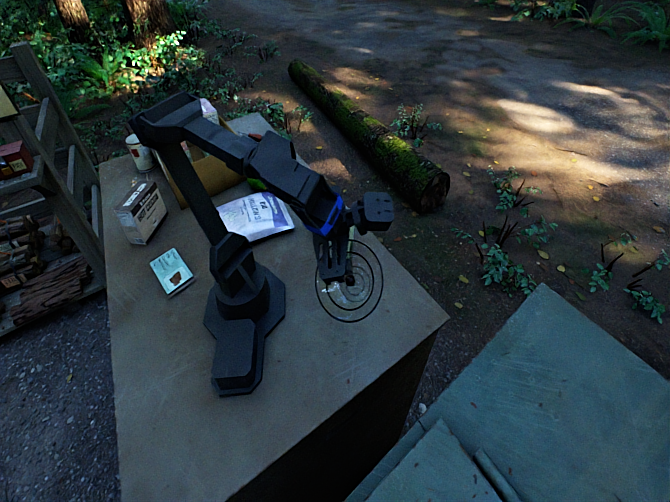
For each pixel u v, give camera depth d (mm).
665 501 334
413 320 729
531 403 423
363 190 2680
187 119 498
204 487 530
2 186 1283
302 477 740
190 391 639
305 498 858
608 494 357
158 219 978
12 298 1912
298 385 639
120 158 1287
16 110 1335
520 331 467
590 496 362
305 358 678
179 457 561
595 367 414
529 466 395
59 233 2061
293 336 714
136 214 880
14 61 1857
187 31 6280
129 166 1242
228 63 5179
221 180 1078
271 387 639
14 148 1309
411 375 837
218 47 5580
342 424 706
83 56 4265
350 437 803
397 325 722
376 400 766
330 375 651
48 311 1830
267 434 581
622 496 352
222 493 523
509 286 1952
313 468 754
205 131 488
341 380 643
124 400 632
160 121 486
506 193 2354
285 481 682
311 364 668
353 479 1112
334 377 647
